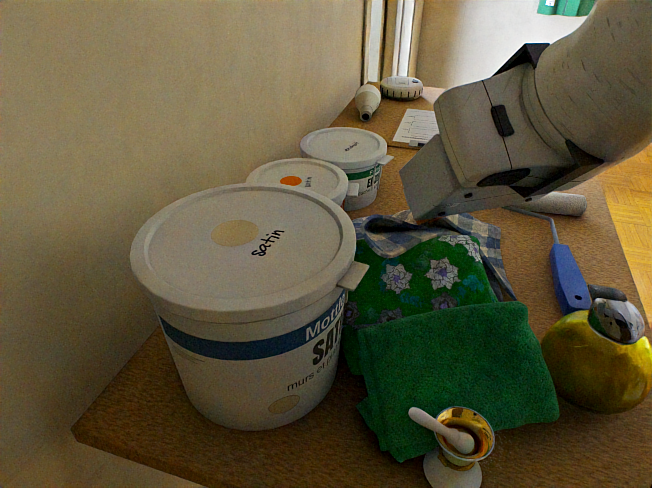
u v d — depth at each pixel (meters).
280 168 0.584
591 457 0.382
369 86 1.025
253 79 0.668
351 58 1.158
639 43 0.218
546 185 0.291
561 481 0.365
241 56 0.623
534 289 0.555
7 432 0.370
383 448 0.364
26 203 0.349
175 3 0.472
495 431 0.401
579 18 2.069
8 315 0.352
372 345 0.404
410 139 0.920
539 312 0.522
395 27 2.012
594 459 0.380
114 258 0.454
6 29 0.310
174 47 0.484
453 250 0.454
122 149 0.437
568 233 0.654
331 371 0.417
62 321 0.404
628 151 0.271
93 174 0.408
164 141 0.496
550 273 0.580
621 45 0.225
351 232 0.372
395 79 1.156
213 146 0.595
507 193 0.373
